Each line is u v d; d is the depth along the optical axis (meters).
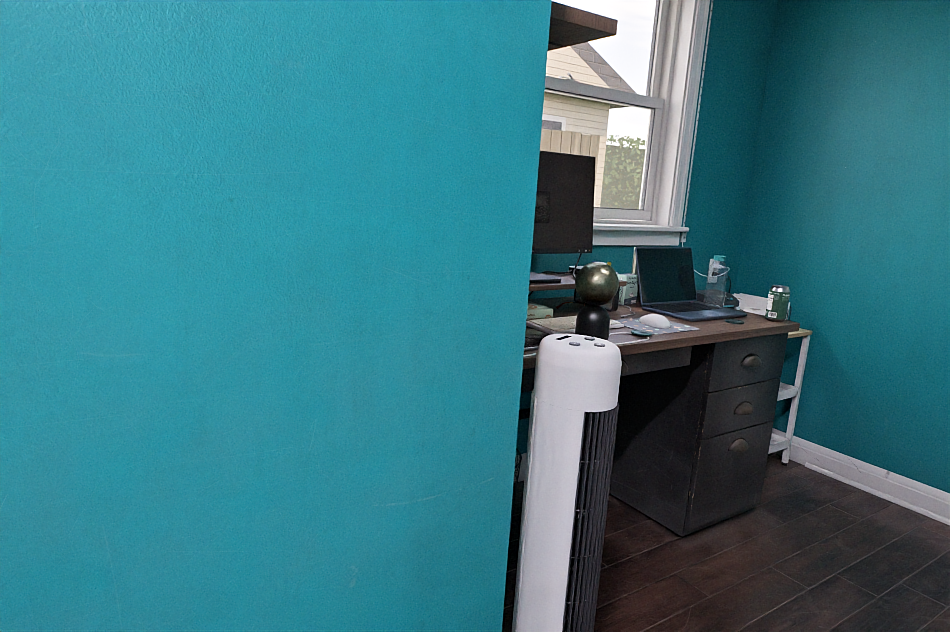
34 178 0.520
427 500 0.821
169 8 0.549
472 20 0.716
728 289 2.962
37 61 0.506
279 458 0.693
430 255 0.748
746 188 2.881
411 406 0.777
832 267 2.607
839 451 2.628
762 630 1.655
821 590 1.846
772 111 2.785
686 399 2.009
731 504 2.154
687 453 2.019
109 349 0.577
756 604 1.762
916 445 2.384
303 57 0.621
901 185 2.374
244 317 0.640
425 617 0.860
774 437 2.752
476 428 0.843
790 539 2.120
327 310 0.689
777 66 2.753
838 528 2.214
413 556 0.827
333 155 0.658
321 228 0.666
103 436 0.589
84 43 0.521
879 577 1.930
